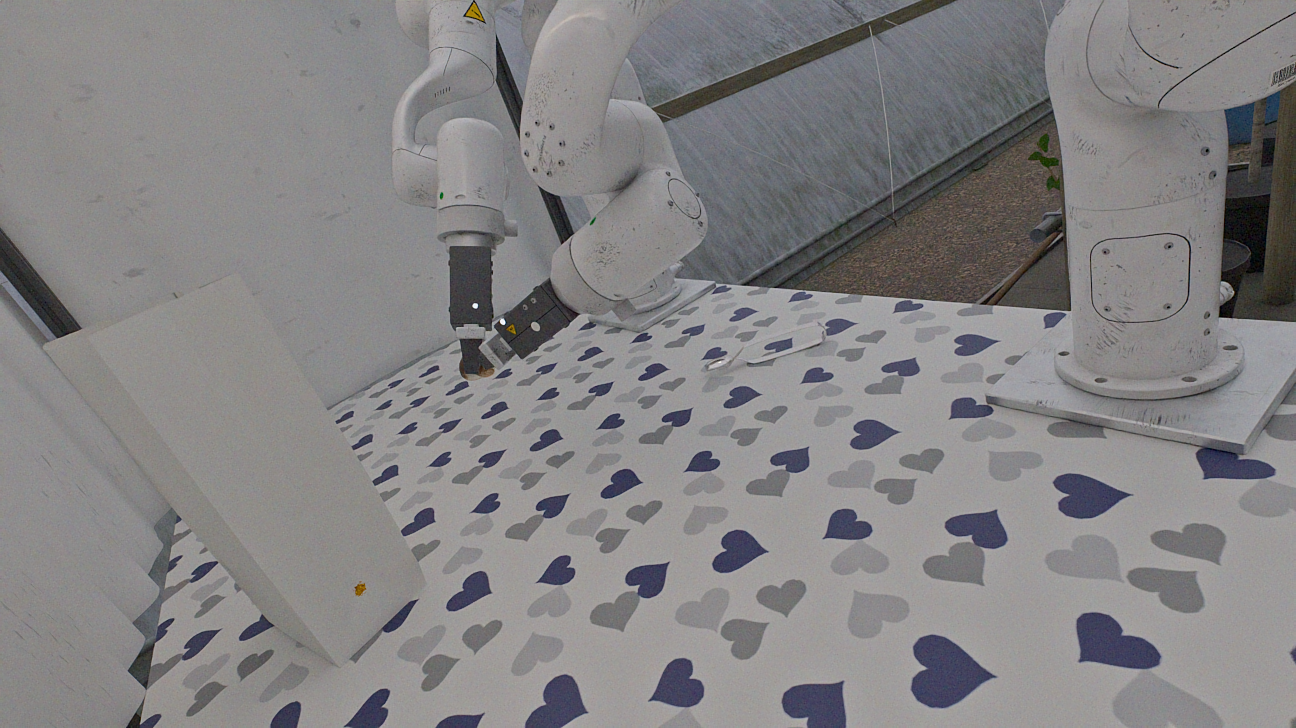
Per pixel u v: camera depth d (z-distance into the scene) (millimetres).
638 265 520
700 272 3069
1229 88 349
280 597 520
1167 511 414
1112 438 487
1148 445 469
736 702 397
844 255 3425
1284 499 395
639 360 948
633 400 834
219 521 487
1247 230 1883
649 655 454
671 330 1013
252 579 532
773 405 703
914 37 4208
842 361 738
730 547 525
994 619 388
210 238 1130
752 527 538
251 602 705
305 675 561
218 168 1123
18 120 981
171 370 461
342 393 1296
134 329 445
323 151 1211
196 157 1102
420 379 1239
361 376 1321
